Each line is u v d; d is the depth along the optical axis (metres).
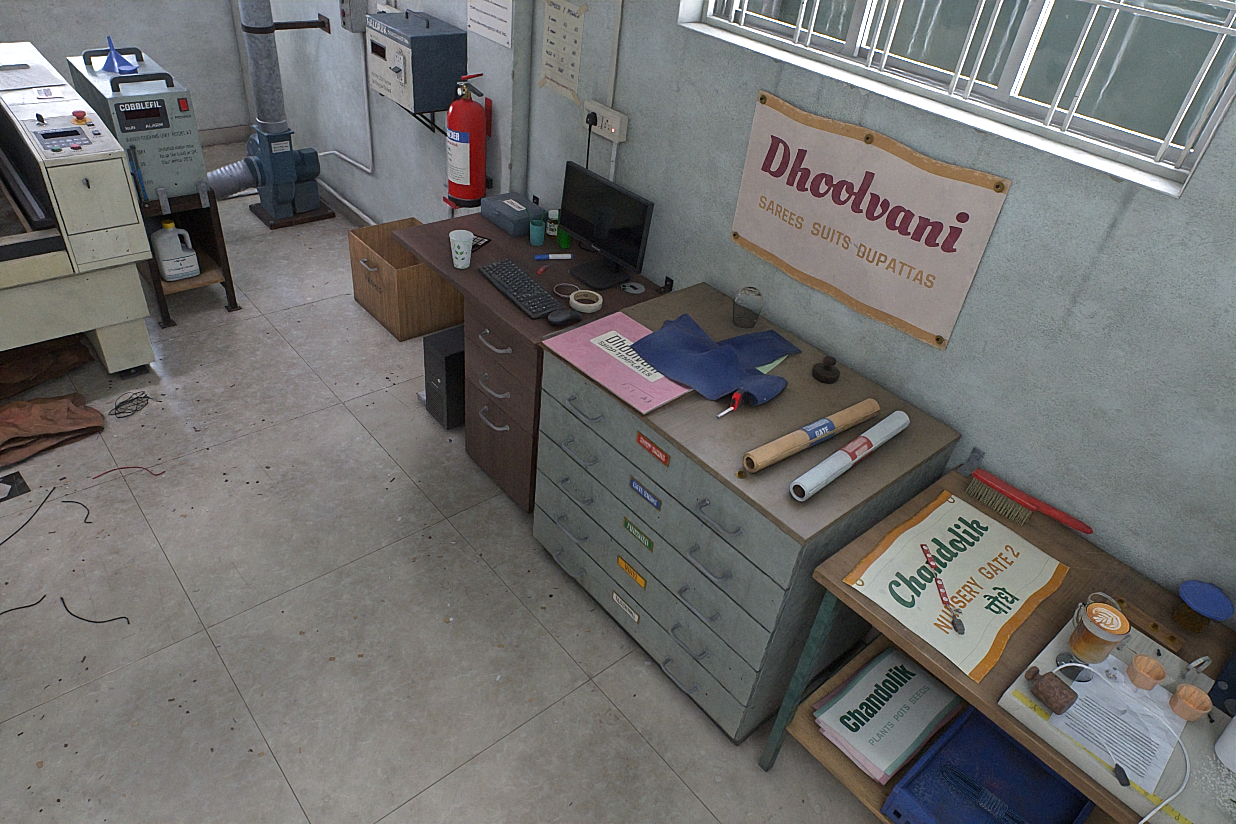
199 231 3.740
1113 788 1.367
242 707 2.156
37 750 2.006
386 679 2.270
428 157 3.680
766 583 1.824
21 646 2.229
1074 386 1.808
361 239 3.740
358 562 2.596
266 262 4.088
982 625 1.641
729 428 1.953
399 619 2.437
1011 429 1.956
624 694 2.315
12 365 3.098
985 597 1.705
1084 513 1.887
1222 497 1.654
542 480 2.475
